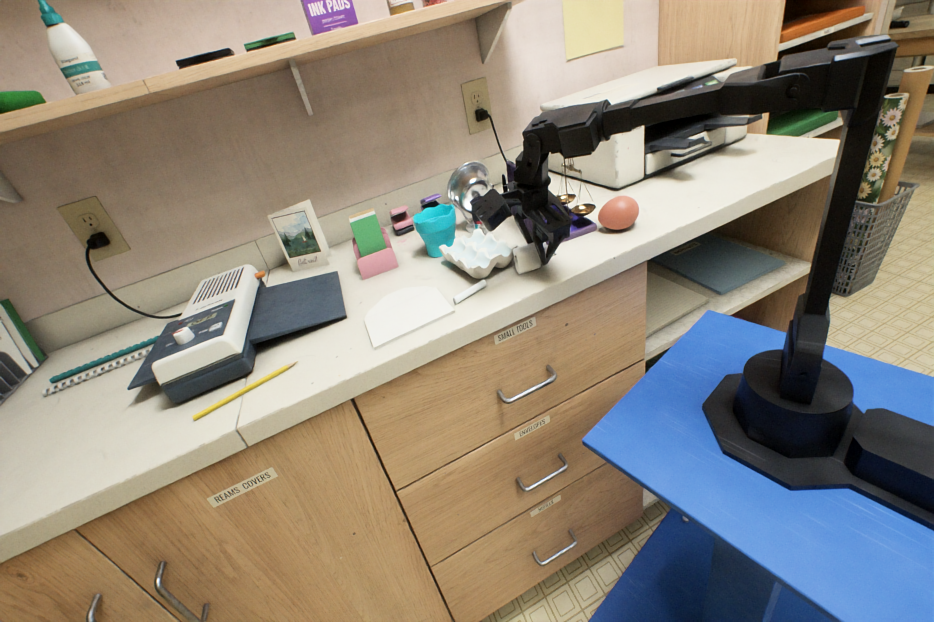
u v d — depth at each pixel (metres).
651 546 1.176
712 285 1.037
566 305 0.727
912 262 1.926
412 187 1.157
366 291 0.835
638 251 0.727
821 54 0.389
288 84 0.965
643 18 1.244
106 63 0.834
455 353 0.674
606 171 0.968
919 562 0.428
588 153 0.517
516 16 1.102
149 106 0.885
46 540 0.523
